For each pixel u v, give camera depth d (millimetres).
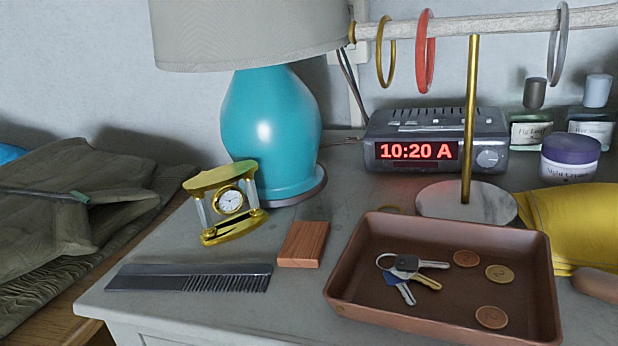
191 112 884
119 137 985
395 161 569
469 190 461
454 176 556
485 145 526
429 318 310
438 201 480
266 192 540
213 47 392
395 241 438
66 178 692
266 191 540
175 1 390
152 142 961
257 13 382
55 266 565
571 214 425
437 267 387
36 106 1021
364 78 731
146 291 420
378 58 392
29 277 546
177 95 874
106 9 825
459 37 652
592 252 387
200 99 861
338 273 372
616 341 311
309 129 507
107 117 966
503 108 683
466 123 424
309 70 755
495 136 519
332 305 344
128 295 417
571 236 406
